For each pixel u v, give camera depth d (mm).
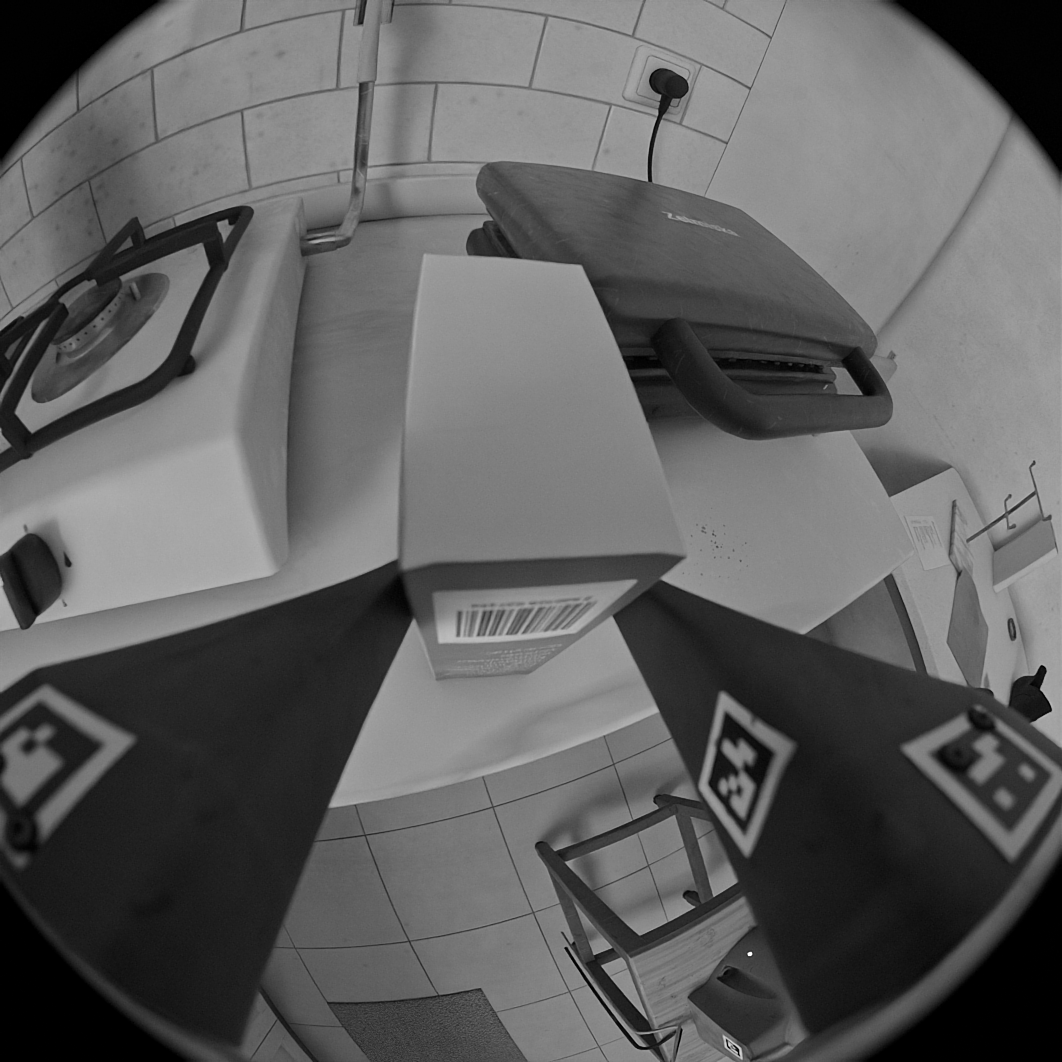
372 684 60
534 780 915
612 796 918
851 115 266
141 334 146
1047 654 390
